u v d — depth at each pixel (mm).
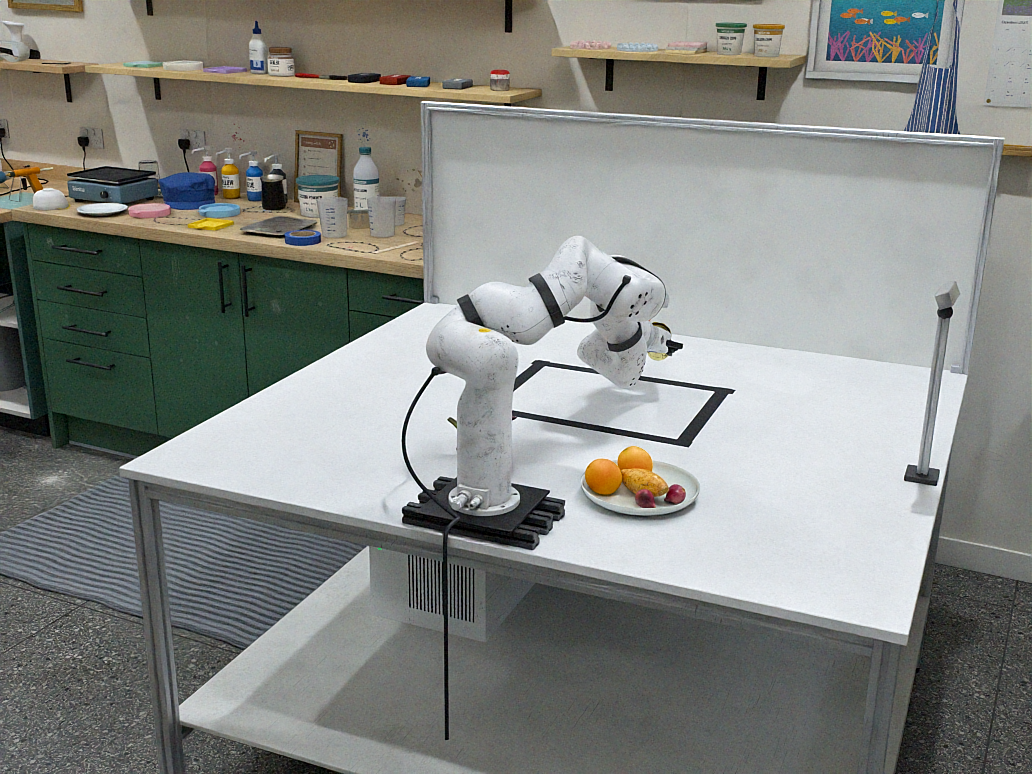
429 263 3380
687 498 2191
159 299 4040
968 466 3614
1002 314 3437
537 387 2774
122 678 3099
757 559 2000
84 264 4140
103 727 2906
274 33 4203
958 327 2885
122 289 4099
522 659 2784
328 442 2450
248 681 2689
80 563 3658
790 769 2424
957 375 2890
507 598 2943
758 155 2942
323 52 4141
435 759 2438
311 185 4043
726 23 3451
